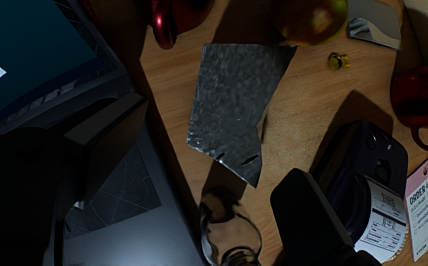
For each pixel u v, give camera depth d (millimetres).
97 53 120
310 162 184
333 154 167
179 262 153
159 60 172
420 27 196
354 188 137
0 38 72
